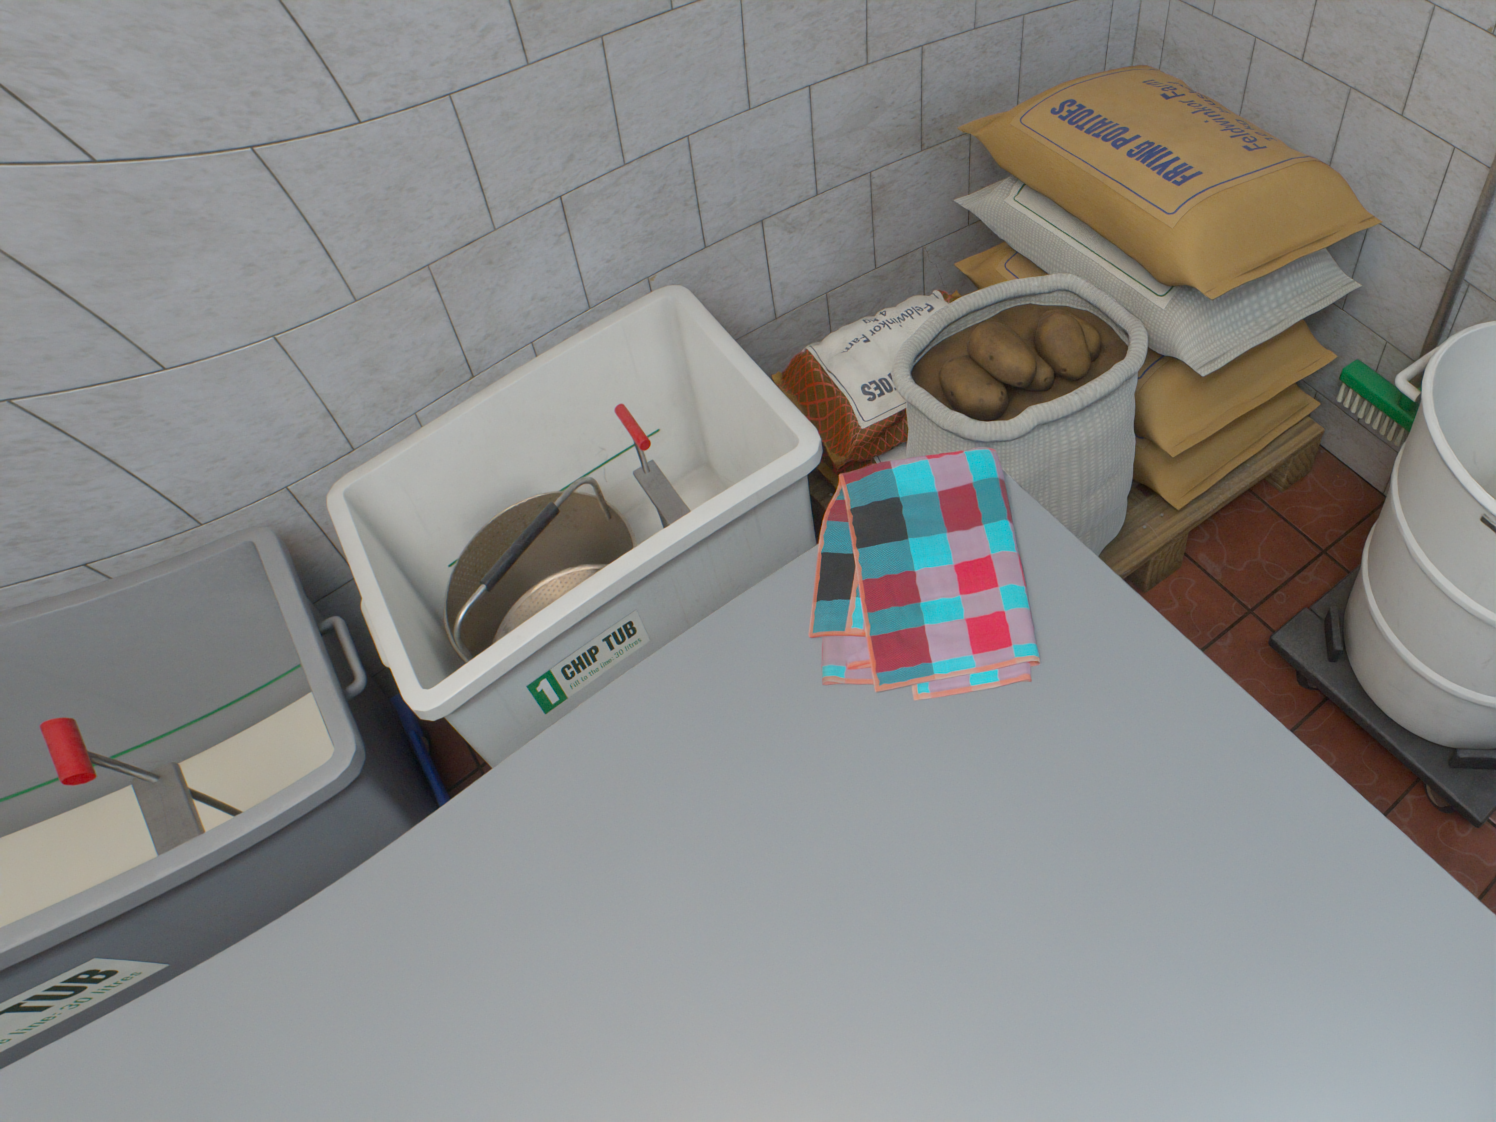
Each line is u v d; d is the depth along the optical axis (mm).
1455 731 1493
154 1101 445
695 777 620
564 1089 485
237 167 834
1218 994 595
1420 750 1537
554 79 1027
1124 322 1416
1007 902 609
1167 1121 545
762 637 688
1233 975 603
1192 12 1667
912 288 1834
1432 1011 604
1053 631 727
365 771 913
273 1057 461
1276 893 638
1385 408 1792
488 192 1054
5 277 792
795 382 1604
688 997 537
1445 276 1629
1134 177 1383
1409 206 1600
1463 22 1333
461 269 1089
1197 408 1615
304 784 829
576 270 1247
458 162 995
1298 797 679
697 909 570
